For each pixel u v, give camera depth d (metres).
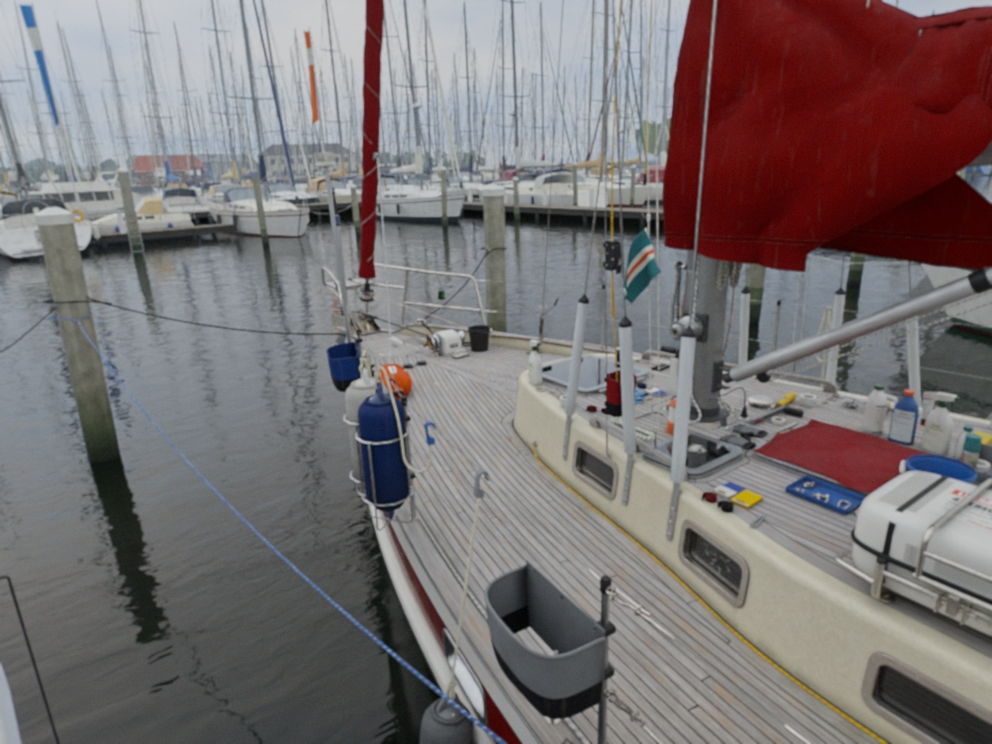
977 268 2.411
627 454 2.828
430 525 2.972
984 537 1.657
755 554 2.162
